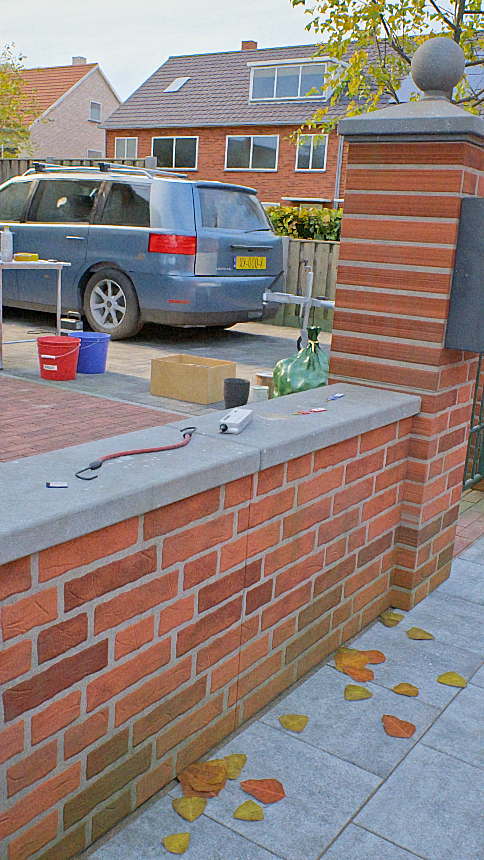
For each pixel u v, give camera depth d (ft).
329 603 6.373
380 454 6.661
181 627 4.725
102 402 15.403
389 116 6.763
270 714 5.709
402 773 5.160
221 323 23.878
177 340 24.664
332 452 5.927
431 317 6.846
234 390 14.773
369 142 6.914
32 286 25.128
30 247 24.879
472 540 9.360
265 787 4.927
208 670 5.061
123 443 4.882
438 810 4.843
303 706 5.831
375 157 6.903
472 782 5.116
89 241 23.511
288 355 23.027
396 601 7.470
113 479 4.177
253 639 5.465
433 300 6.812
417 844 4.557
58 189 35.889
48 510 3.670
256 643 5.510
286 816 4.714
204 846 4.443
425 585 7.661
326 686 6.109
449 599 7.759
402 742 5.484
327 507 6.027
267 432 5.381
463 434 7.764
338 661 6.457
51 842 4.114
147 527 4.286
